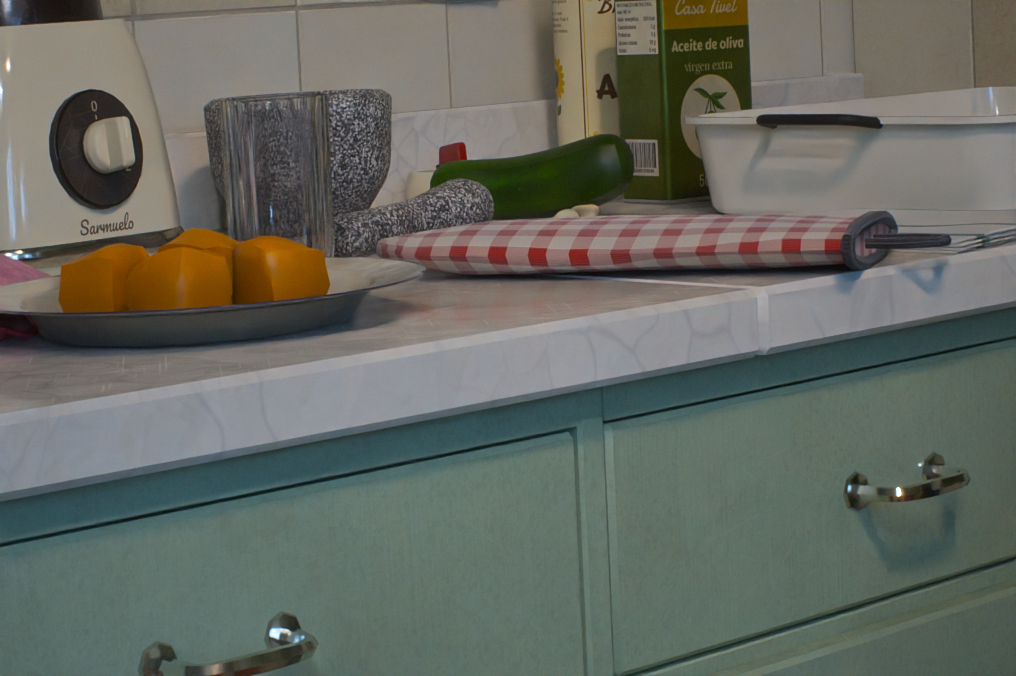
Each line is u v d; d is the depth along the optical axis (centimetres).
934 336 150.8
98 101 154.9
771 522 142.2
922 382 150.3
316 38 199.2
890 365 148.7
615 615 134.8
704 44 194.2
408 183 196.0
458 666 127.5
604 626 134.0
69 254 153.1
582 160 181.9
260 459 118.7
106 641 113.6
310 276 132.4
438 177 185.7
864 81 240.4
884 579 149.0
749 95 197.4
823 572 145.3
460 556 127.2
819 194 175.1
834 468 145.5
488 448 128.4
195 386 113.3
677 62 192.7
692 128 194.0
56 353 125.8
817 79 233.7
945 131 166.5
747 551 141.0
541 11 214.6
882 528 148.6
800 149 175.3
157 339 125.5
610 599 134.8
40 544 111.2
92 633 113.0
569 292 139.7
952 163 166.7
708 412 138.3
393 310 135.8
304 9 198.5
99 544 113.1
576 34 204.2
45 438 108.0
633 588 135.3
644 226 146.0
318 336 126.8
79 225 153.9
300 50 198.4
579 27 204.0
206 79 192.6
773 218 145.8
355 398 119.0
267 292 131.2
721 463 139.2
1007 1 227.0
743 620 141.1
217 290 128.9
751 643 141.8
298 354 120.5
